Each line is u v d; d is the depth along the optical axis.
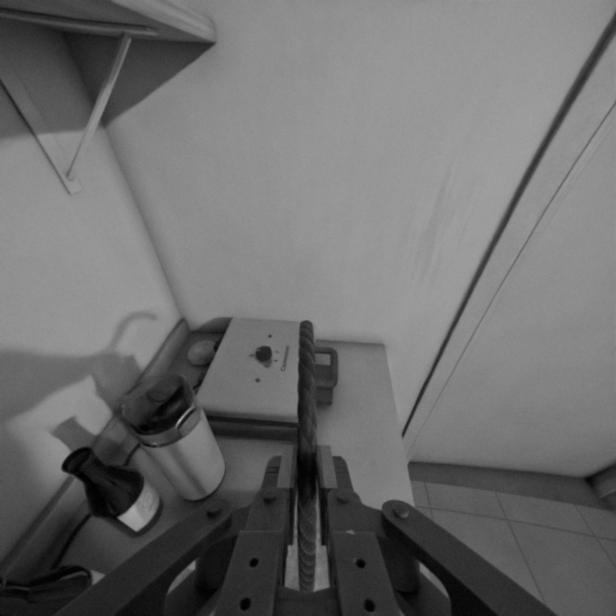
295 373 0.529
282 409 0.471
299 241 0.585
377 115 0.439
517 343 0.826
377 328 0.723
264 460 0.519
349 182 0.503
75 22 0.311
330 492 0.104
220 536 0.090
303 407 0.141
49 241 0.402
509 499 1.269
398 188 0.502
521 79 0.405
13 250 0.362
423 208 0.521
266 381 0.515
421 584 0.092
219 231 0.587
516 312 0.753
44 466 0.421
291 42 0.398
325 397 0.566
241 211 0.555
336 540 0.077
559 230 0.609
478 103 0.422
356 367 0.690
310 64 0.409
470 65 0.399
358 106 0.434
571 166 0.455
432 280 0.617
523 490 1.298
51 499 0.438
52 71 0.408
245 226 0.575
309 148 0.475
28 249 0.377
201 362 0.682
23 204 0.371
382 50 0.395
